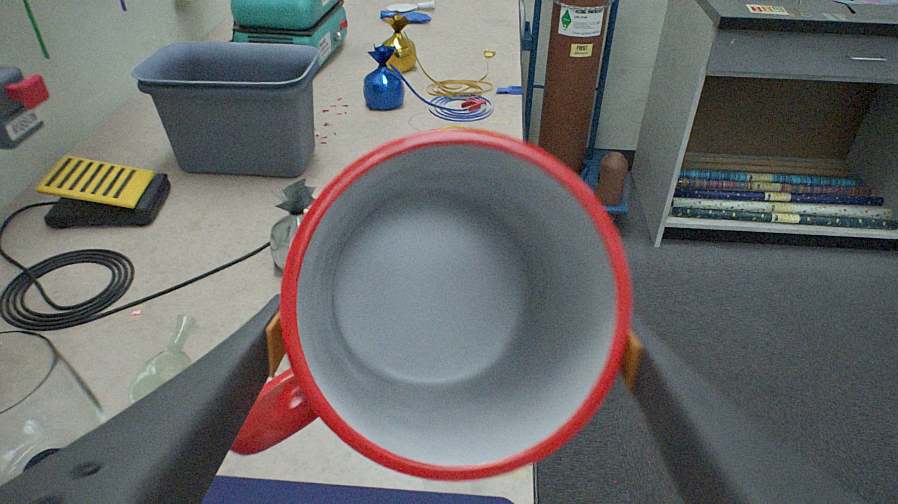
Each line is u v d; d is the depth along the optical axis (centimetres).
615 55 235.9
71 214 71.4
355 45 122.6
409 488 46.5
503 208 20.8
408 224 22.9
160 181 75.9
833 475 150.0
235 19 105.0
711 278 209.0
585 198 14.3
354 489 45.9
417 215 23.0
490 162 15.7
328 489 45.8
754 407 166.1
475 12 140.9
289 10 102.2
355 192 15.2
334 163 85.2
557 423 14.5
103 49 93.9
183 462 9.8
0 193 75.6
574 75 205.4
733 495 9.4
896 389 171.6
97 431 9.9
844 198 224.5
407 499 45.3
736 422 11.0
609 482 147.8
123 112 97.2
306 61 81.2
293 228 63.5
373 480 47.0
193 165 81.3
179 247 69.7
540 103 250.0
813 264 215.8
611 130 254.8
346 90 105.0
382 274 22.8
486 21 135.8
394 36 109.3
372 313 22.7
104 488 8.6
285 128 76.6
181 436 10.0
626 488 146.6
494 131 93.5
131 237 71.1
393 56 109.1
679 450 11.4
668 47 218.2
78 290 63.7
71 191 70.0
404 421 17.3
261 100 74.2
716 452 10.2
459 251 23.1
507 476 47.4
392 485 46.7
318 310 17.6
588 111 216.3
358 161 13.8
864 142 241.3
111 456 9.3
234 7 103.5
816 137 248.8
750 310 196.6
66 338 58.3
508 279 23.3
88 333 58.8
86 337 58.4
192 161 80.9
